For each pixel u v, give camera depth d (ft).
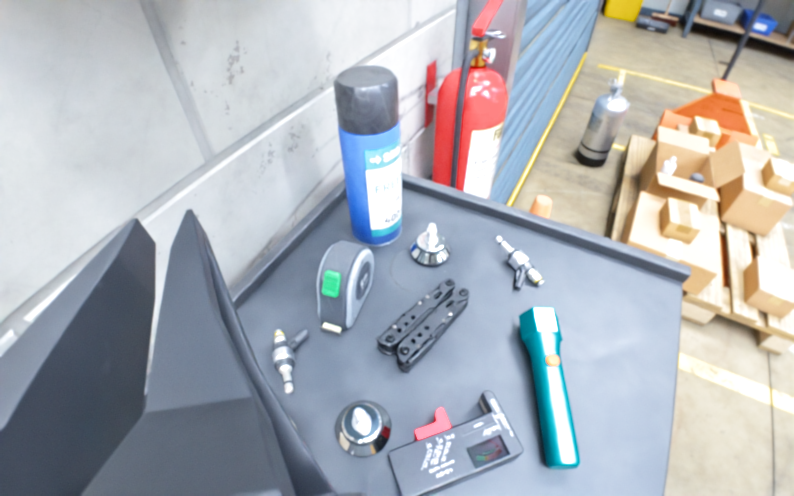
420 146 2.839
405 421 1.074
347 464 1.000
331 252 1.205
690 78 10.163
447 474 0.904
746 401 4.031
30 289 0.854
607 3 13.883
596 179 6.909
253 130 1.366
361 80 1.093
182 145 1.117
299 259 1.506
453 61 2.807
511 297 1.354
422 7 2.089
